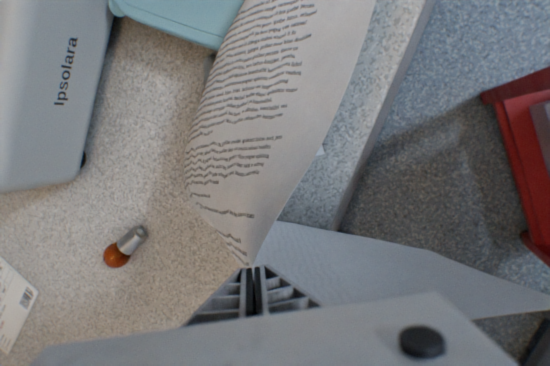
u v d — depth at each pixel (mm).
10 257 405
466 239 1105
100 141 346
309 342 57
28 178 292
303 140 148
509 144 918
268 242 238
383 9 258
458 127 1069
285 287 116
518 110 890
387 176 1147
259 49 192
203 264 331
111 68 331
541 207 904
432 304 63
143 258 350
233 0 248
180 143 321
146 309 358
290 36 179
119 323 370
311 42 170
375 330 58
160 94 320
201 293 336
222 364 54
